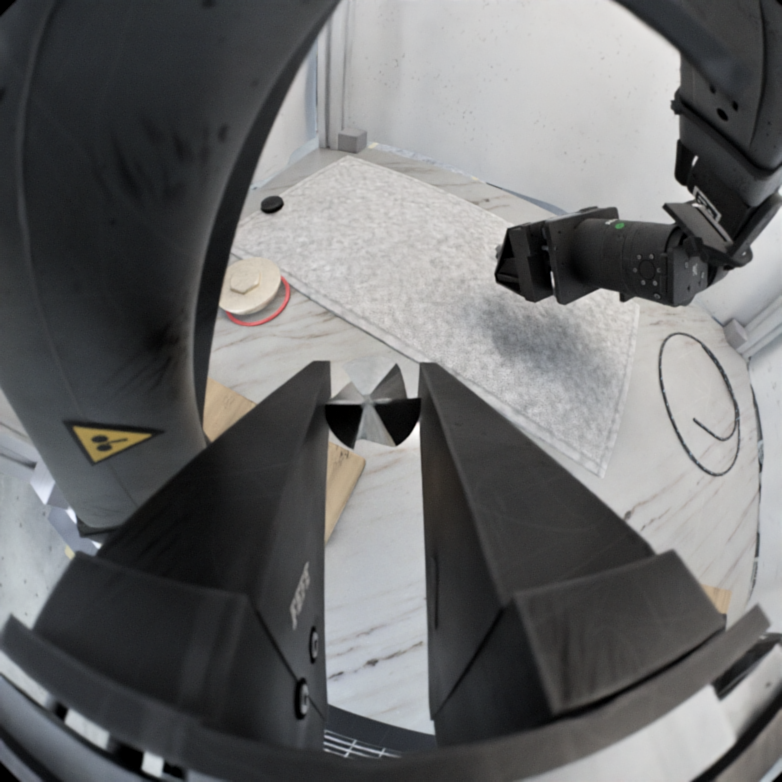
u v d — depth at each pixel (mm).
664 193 362
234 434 57
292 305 335
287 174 446
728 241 141
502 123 388
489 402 307
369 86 413
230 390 269
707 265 168
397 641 215
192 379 54
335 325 330
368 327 327
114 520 79
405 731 178
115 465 52
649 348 375
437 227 408
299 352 312
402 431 82
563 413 311
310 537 60
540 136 386
